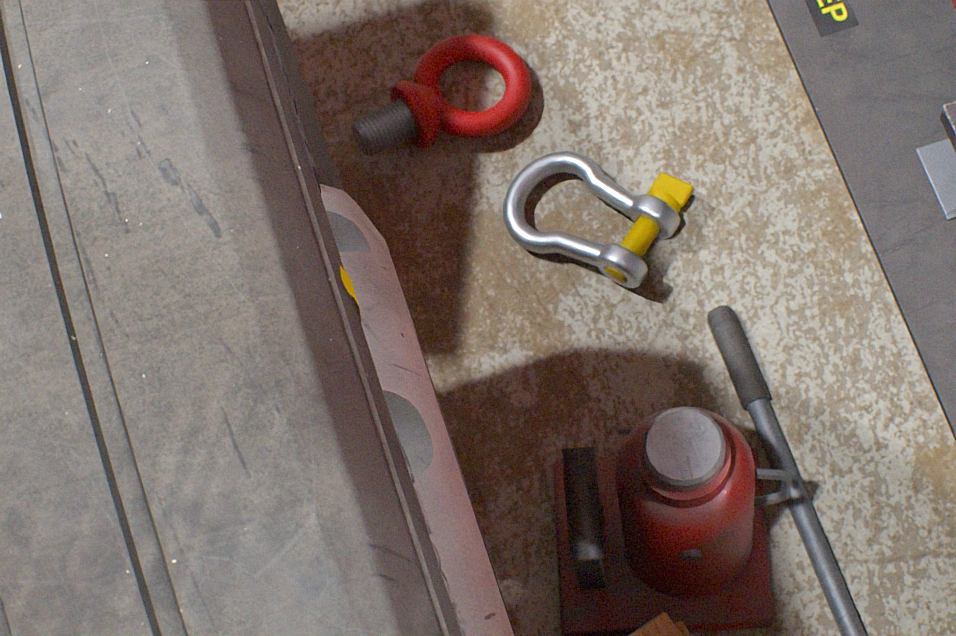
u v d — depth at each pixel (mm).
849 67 1611
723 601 1762
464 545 1073
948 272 1540
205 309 814
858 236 1898
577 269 1913
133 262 823
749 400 1827
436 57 1974
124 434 809
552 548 1817
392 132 1937
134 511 802
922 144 1580
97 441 803
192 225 827
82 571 791
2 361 814
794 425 1837
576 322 1894
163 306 816
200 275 819
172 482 796
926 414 1828
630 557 1763
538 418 1863
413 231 1944
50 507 796
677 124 1958
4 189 843
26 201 839
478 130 1946
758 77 1968
